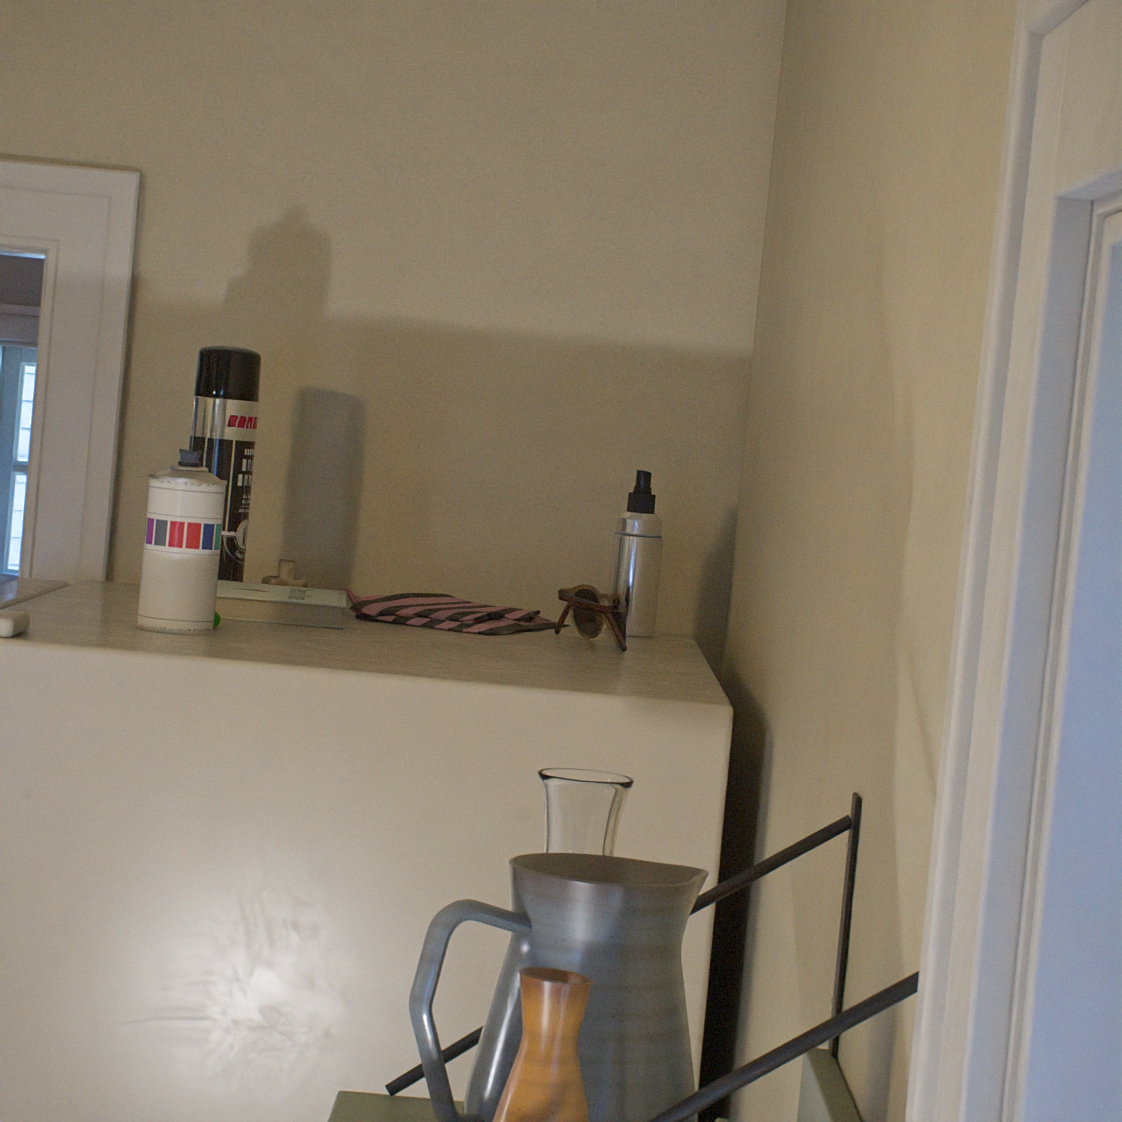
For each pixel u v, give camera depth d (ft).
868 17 7.253
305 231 10.607
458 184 10.598
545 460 10.648
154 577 8.543
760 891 8.040
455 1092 7.980
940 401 5.140
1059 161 3.719
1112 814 3.745
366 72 10.578
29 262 26.954
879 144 6.667
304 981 7.965
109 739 7.932
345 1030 7.972
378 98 10.583
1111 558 3.729
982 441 4.004
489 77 10.579
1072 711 3.739
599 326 10.624
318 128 10.588
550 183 10.598
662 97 10.582
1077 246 3.765
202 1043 7.974
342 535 10.662
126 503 10.657
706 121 10.587
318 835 7.945
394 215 10.604
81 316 10.575
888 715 5.473
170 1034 7.972
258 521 10.660
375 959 7.962
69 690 7.925
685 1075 4.955
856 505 6.415
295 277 10.615
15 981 7.965
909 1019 4.809
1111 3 3.454
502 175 10.597
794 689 7.550
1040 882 3.756
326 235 10.608
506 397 10.637
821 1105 5.444
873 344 6.377
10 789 7.939
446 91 10.581
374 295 10.618
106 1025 7.971
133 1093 7.981
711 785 7.938
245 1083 7.979
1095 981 3.756
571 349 10.628
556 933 4.891
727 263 10.612
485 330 10.625
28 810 7.942
